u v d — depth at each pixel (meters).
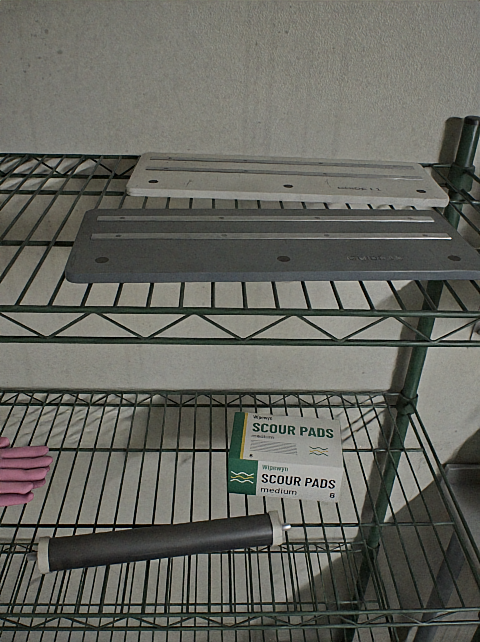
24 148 0.830
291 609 1.453
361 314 0.469
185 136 0.829
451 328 1.020
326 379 1.070
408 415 1.052
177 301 0.972
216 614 0.686
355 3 0.746
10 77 0.778
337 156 0.852
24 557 1.216
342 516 1.272
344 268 0.511
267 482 0.827
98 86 0.789
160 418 1.105
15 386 1.053
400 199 0.676
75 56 0.768
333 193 0.677
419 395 1.098
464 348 1.044
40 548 0.705
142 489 1.205
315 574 1.380
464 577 1.411
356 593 0.715
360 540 1.318
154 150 0.838
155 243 0.541
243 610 1.448
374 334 1.021
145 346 1.017
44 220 0.888
